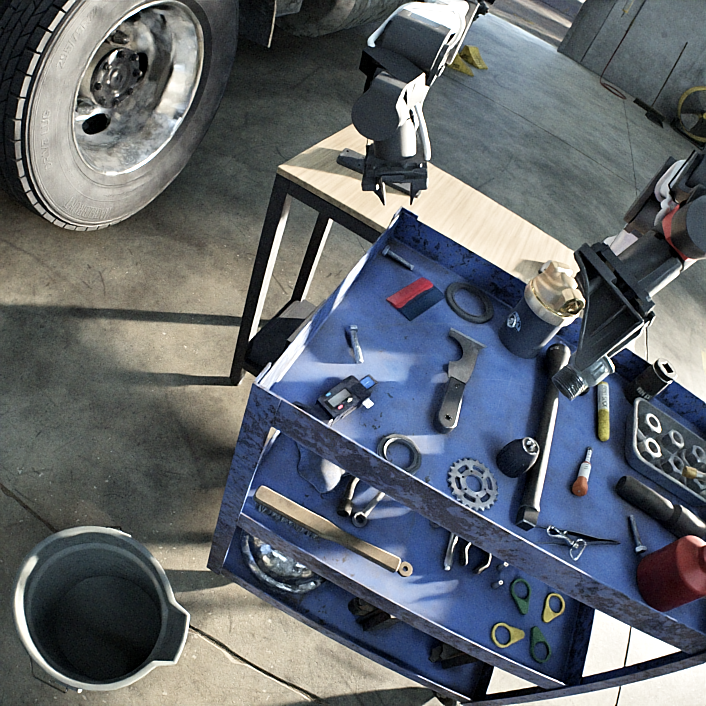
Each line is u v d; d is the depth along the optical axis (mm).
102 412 1361
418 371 705
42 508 1141
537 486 620
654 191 671
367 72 579
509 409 718
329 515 900
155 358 1528
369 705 1119
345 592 1157
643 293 466
